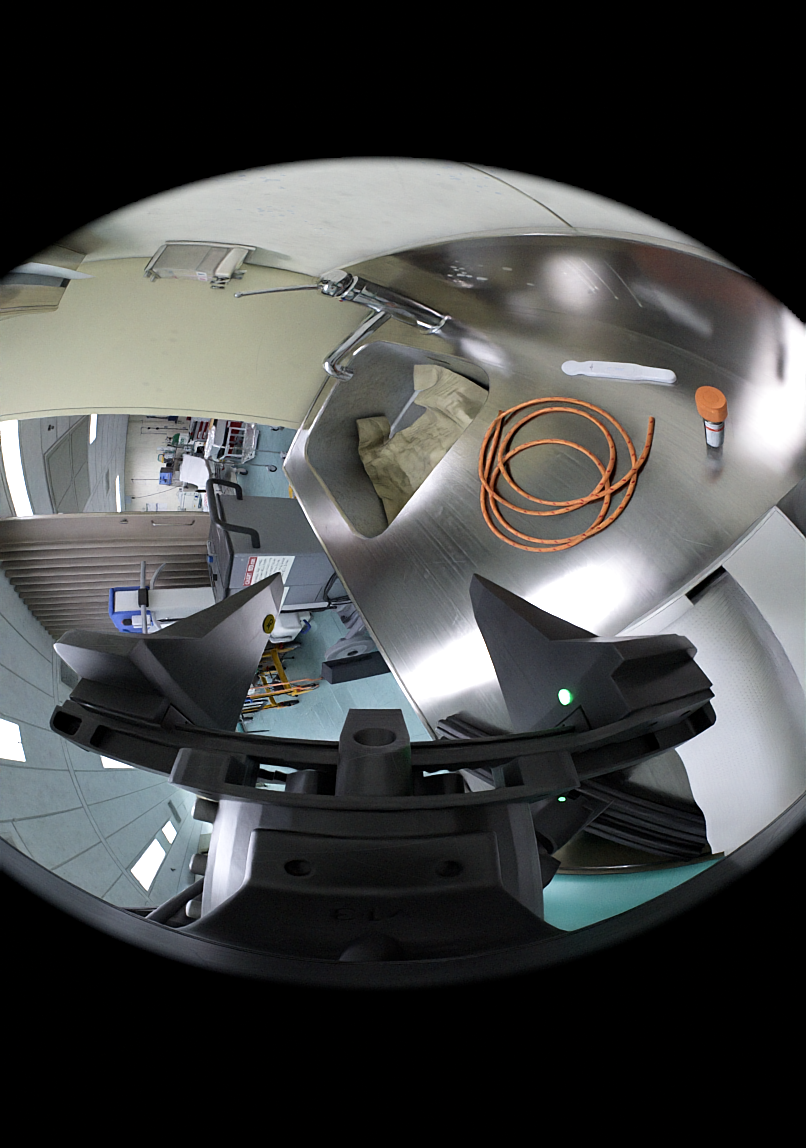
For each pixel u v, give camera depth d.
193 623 0.080
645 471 0.157
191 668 0.068
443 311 0.257
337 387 0.494
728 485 0.110
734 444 0.097
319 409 0.536
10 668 0.812
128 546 1.247
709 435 0.095
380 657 1.702
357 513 0.493
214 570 1.191
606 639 0.060
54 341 0.179
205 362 0.391
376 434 0.574
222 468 3.979
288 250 0.160
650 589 0.165
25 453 0.933
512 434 0.239
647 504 0.161
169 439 4.118
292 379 0.498
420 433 0.539
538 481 0.228
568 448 0.201
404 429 0.576
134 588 1.158
